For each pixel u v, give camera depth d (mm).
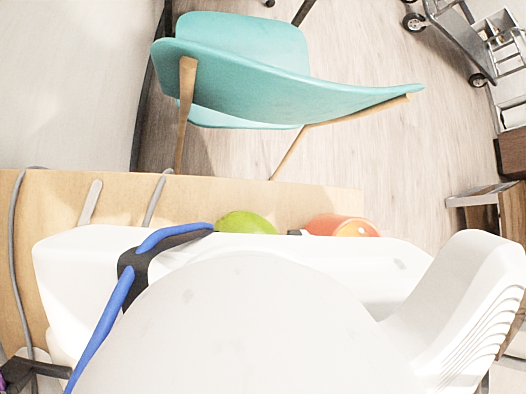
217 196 217
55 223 168
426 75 1576
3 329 131
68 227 172
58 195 170
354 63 1322
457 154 1605
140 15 580
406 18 1455
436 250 1427
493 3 1716
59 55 243
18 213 154
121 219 188
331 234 182
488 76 1552
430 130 1504
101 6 317
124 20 465
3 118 157
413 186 1386
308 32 1236
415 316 52
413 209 1370
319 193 249
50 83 242
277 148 1111
